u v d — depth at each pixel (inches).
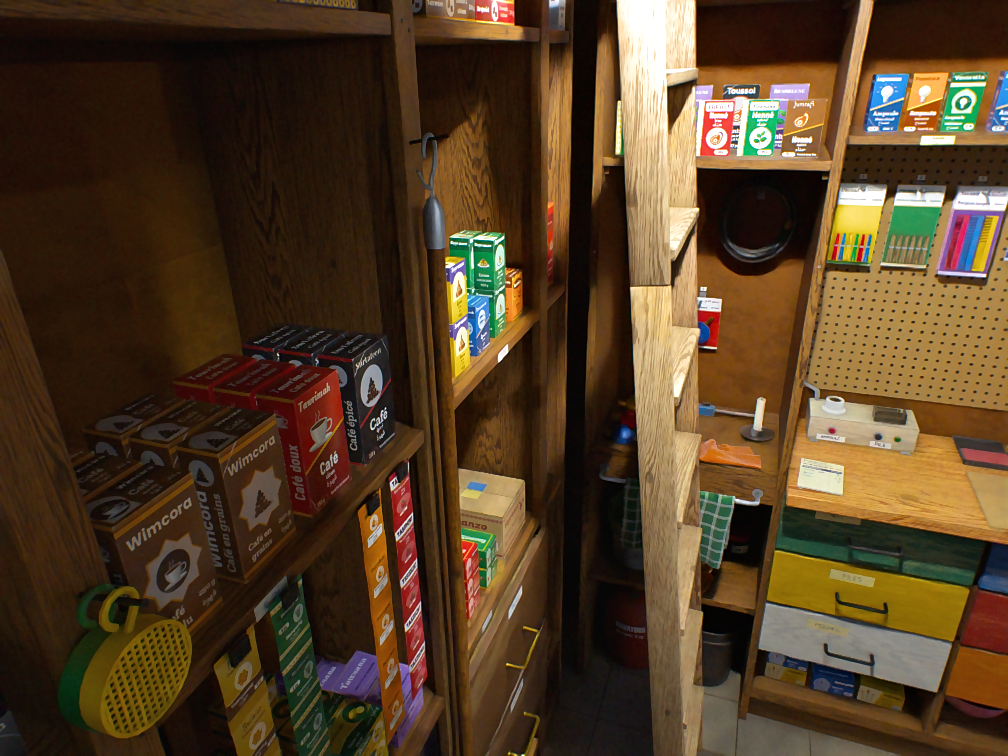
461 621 44.08
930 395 74.15
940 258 68.15
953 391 73.22
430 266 34.51
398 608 45.98
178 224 35.83
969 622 67.68
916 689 79.42
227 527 26.28
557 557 76.13
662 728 57.59
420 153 33.83
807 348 63.23
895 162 66.84
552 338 65.68
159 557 22.93
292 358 33.72
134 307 33.94
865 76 65.24
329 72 32.64
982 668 69.14
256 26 22.56
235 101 35.00
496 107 51.79
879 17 63.16
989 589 65.70
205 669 24.16
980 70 62.22
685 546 62.98
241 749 26.10
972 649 68.72
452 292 42.39
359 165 34.02
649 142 39.71
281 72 33.50
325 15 25.80
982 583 65.69
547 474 71.74
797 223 69.94
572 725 82.93
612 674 89.55
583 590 83.77
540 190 52.58
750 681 80.50
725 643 83.56
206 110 35.80
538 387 59.50
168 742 39.23
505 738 60.01
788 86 62.09
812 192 70.58
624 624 86.81
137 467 24.39
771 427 78.13
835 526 68.49
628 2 37.29
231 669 24.90
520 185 53.52
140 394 34.94
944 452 72.58
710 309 77.23
